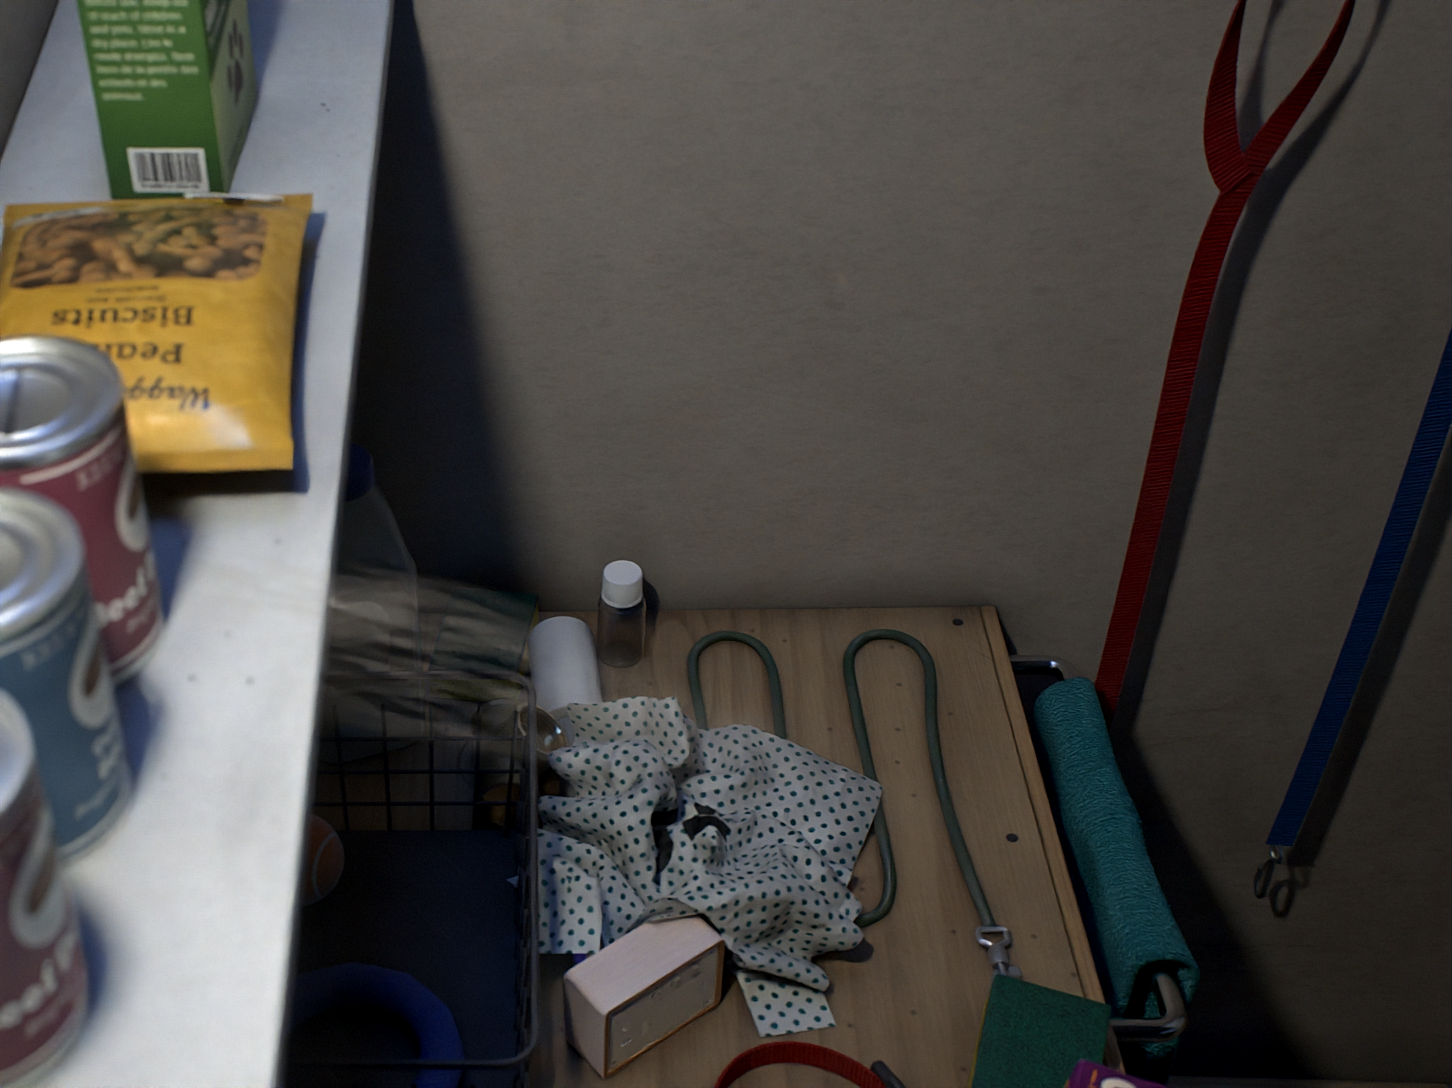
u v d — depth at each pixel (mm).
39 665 622
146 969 646
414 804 1417
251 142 1052
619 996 1232
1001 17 1259
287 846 682
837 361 1435
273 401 827
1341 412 1447
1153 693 1640
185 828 691
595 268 1392
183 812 697
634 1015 1251
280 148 1045
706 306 1409
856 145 1321
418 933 1363
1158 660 1615
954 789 1439
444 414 1483
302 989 1298
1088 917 1463
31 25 1131
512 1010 1310
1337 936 1830
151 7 943
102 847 687
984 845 1399
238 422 814
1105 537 1533
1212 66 1276
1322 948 1843
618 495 1527
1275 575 1550
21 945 582
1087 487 1501
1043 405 1453
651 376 1451
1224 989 1890
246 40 1052
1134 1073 1431
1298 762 1616
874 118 1307
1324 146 1310
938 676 1526
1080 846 1442
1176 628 1591
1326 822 1731
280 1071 628
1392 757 1675
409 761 1492
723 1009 1308
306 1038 1304
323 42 1132
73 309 856
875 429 1474
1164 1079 1403
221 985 639
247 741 721
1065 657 1618
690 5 1261
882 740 1479
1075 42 1268
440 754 1496
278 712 731
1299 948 1844
